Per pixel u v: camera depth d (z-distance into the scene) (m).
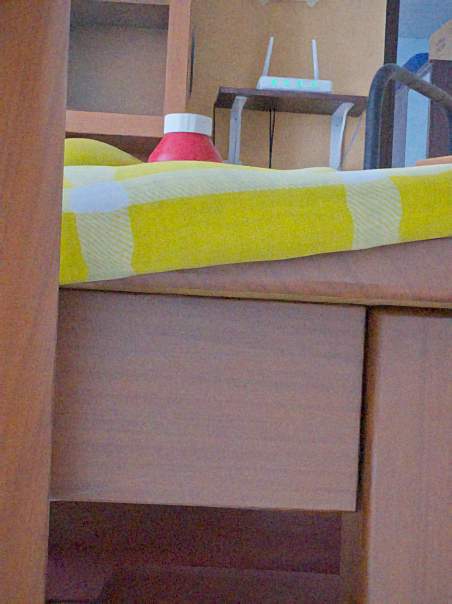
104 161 0.805
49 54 0.361
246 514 1.677
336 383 0.504
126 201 0.411
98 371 0.498
